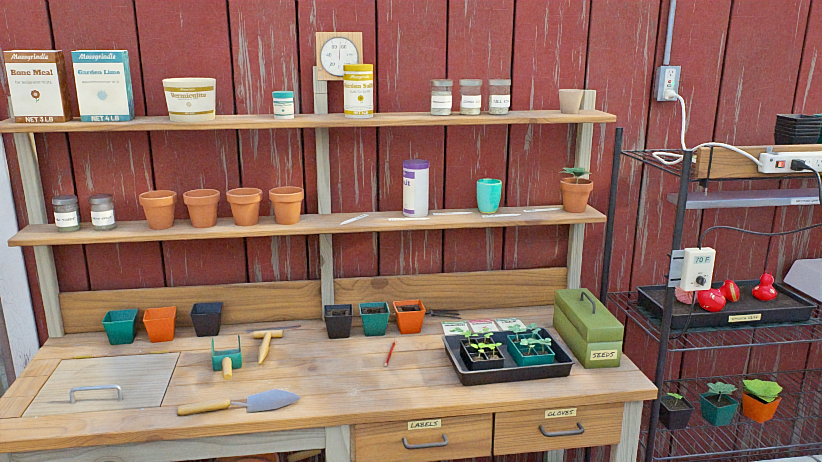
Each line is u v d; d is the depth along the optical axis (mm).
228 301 2219
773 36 2282
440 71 2147
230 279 2245
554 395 1825
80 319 2161
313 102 2115
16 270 2111
